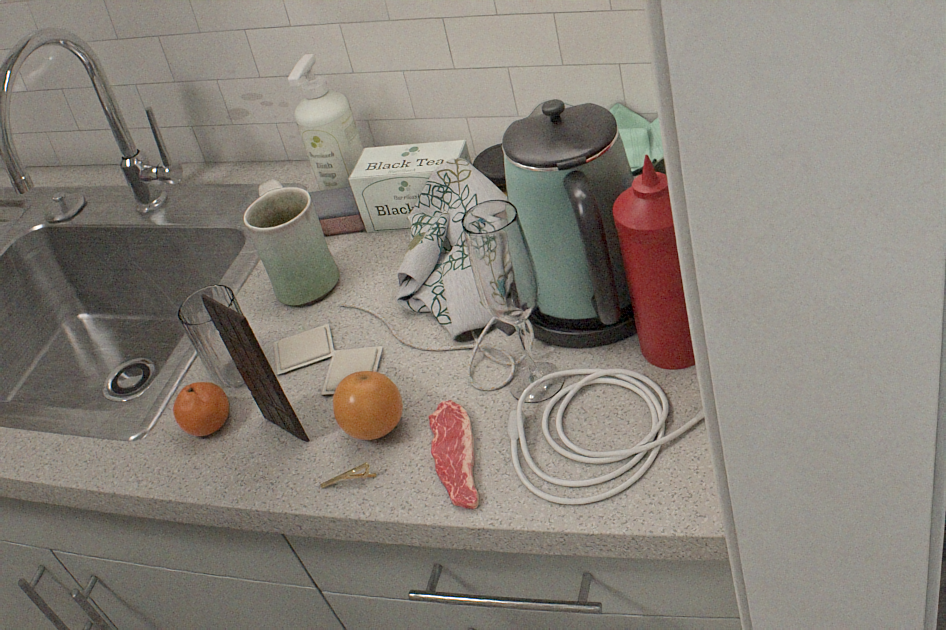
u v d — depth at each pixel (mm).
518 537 879
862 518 614
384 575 980
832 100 442
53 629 1133
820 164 462
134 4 1217
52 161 1366
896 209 476
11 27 1227
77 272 1284
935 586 676
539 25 1254
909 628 691
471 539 883
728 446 574
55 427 933
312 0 1225
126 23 1233
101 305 1316
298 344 1052
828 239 487
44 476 881
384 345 1064
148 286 1295
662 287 974
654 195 938
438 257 1155
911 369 537
